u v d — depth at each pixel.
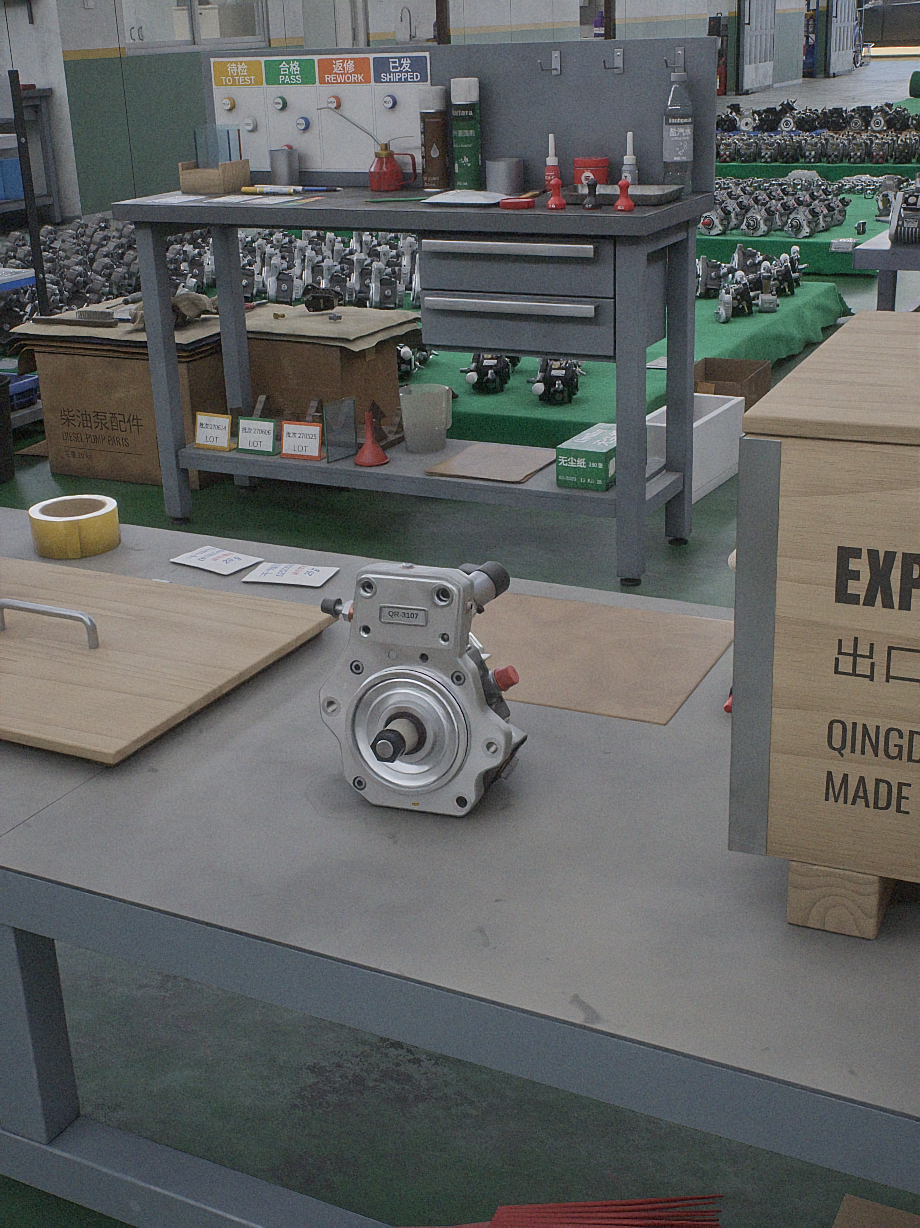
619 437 3.313
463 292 3.372
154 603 1.633
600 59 3.434
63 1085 1.294
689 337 3.496
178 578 1.776
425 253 3.381
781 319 5.492
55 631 1.568
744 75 20.913
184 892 1.134
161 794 1.279
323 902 1.114
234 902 1.118
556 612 1.630
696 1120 0.952
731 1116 0.939
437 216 3.295
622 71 3.417
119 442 4.318
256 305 4.429
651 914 1.083
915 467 0.922
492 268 3.319
